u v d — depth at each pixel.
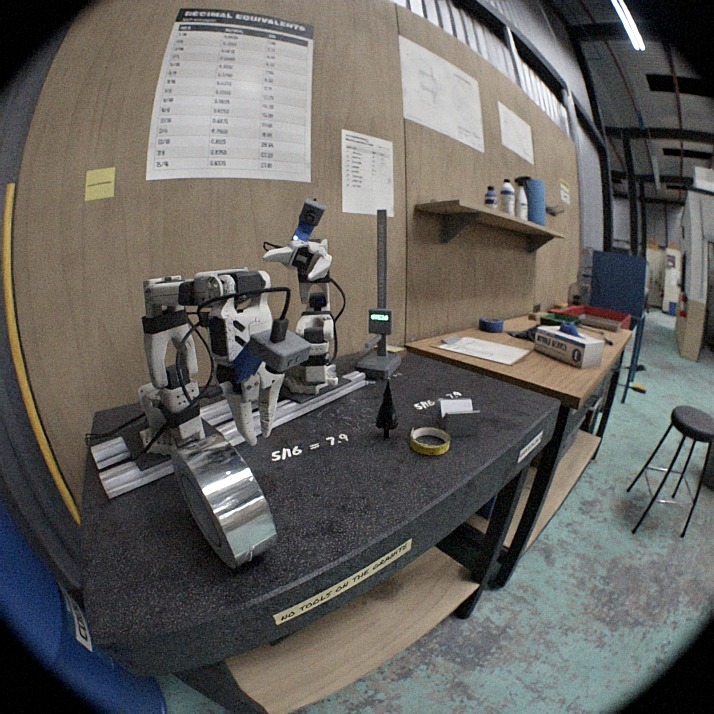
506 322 1.613
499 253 1.541
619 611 0.694
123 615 0.186
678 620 0.435
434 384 0.773
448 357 1.046
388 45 0.856
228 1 0.486
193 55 0.529
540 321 1.570
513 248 1.626
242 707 0.318
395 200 1.059
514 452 0.525
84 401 0.616
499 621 0.864
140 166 0.574
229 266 0.786
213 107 0.628
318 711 0.557
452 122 1.140
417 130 1.041
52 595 0.331
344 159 0.901
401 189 1.064
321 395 0.661
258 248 0.821
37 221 0.444
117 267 0.611
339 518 0.366
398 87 0.939
